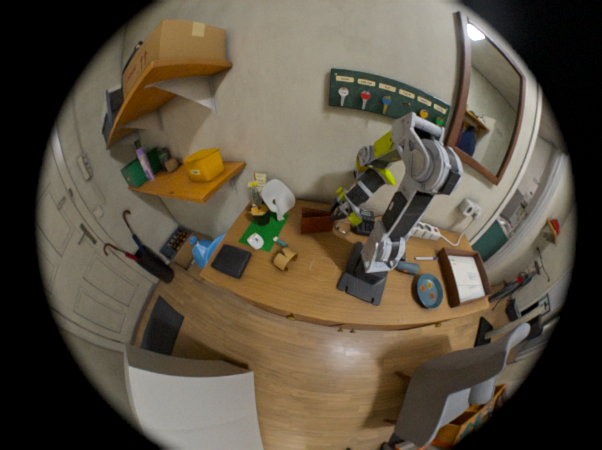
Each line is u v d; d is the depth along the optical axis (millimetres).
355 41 151
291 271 380
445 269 341
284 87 302
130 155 502
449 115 206
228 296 1033
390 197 500
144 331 509
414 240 457
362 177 388
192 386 190
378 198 519
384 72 204
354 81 243
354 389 508
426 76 156
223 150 507
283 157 491
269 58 226
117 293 394
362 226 488
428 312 265
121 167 444
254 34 148
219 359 627
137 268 703
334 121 359
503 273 549
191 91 235
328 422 282
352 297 327
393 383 475
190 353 583
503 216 799
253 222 505
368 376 576
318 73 255
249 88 309
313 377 612
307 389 535
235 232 470
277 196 519
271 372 626
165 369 169
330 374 626
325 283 357
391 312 287
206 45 109
